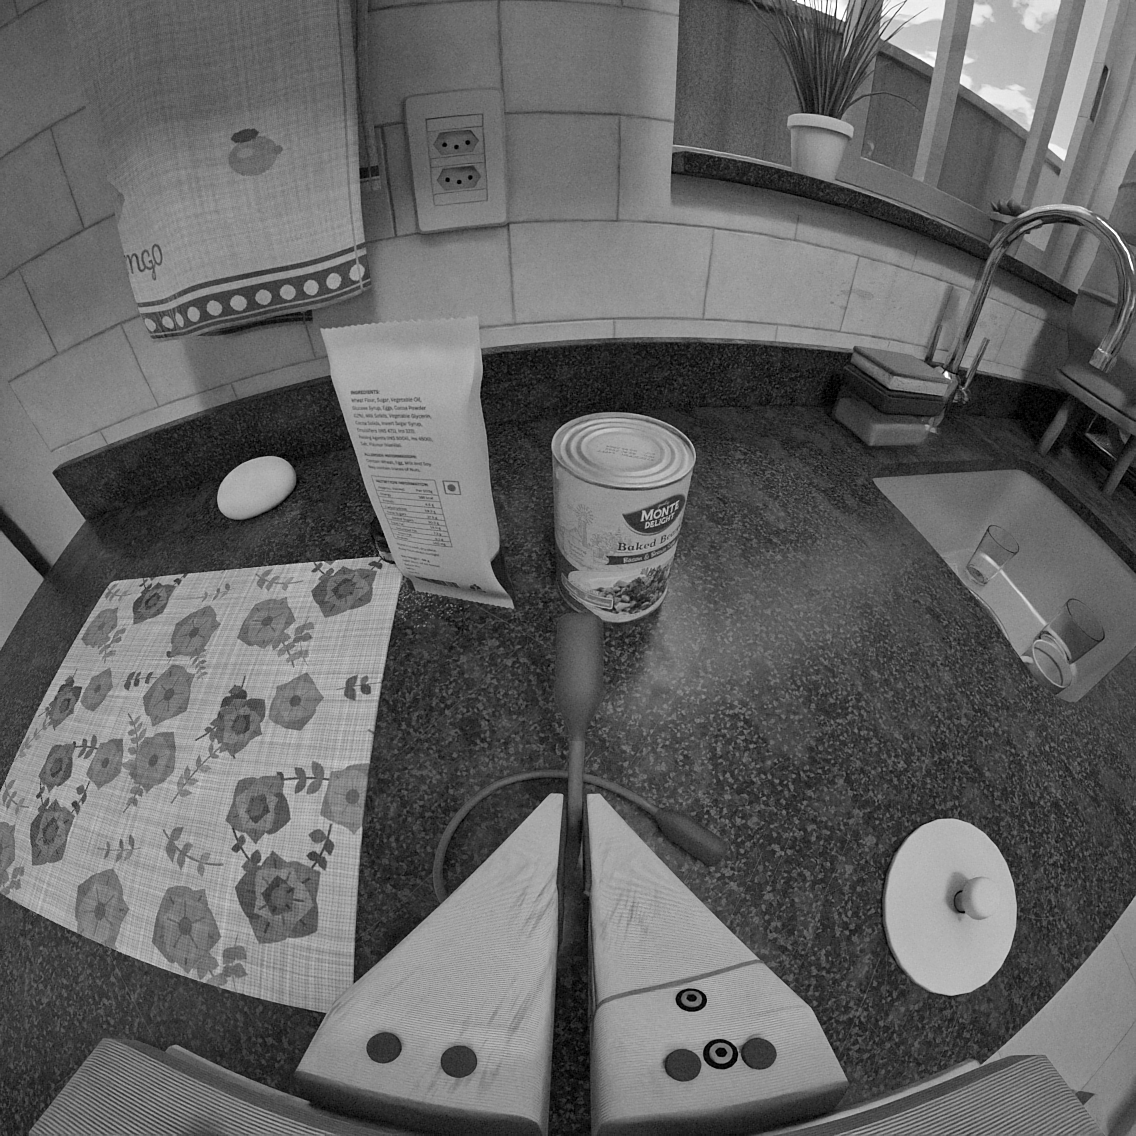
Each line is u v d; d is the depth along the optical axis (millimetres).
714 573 298
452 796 197
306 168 193
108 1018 87
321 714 223
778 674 242
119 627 258
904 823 172
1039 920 116
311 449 412
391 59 189
